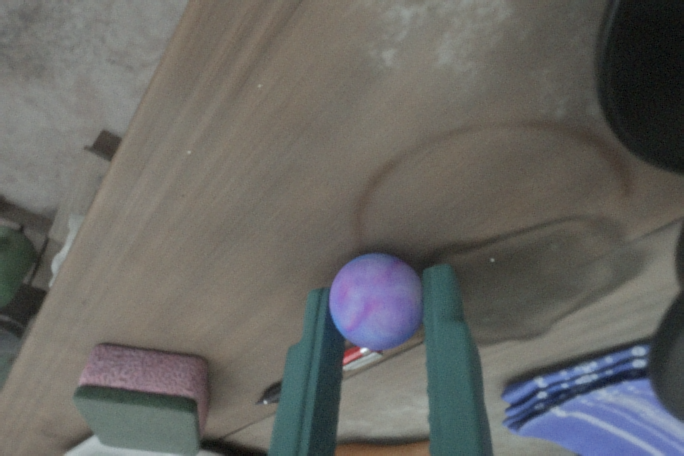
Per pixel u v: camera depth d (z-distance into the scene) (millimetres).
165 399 244
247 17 113
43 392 326
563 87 122
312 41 116
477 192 153
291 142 142
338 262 187
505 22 110
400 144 140
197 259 192
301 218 168
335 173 150
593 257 175
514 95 125
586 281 188
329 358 168
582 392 233
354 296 157
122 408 244
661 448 298
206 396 291
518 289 193
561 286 190
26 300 1676
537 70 119
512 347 235
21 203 1429
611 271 182
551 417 239
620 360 221
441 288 160
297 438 143
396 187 153
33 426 392
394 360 255
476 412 126
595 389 229
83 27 979
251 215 169
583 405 235
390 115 132
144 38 990
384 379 275
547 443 346
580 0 105
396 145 140
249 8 111
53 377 303
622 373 225
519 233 166
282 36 116
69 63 1047
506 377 262
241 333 240
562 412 235
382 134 137
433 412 131
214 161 149
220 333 241
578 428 266
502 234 168
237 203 164
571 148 137
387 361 257
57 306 229
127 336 250
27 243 1448
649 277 183
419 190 154
